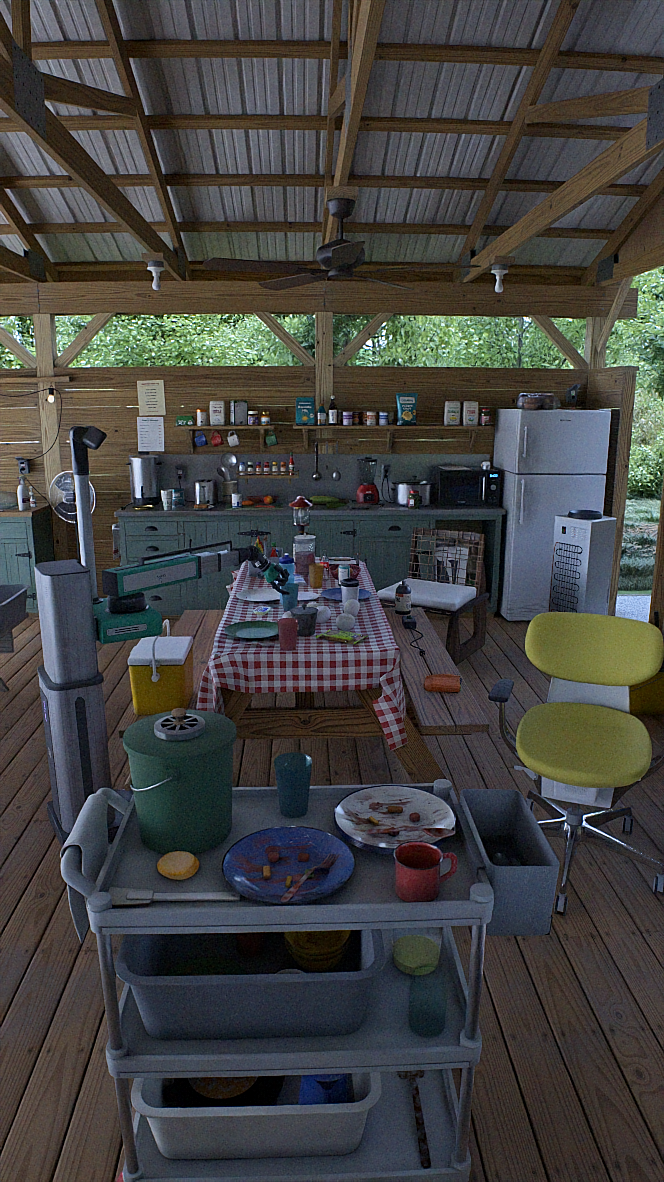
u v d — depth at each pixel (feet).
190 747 4.851
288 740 12.975
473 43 12.873
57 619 8.581
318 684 9.847
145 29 12.414
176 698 10.355
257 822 5.400
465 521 21.370
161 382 20.073
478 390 20.515
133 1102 4.915
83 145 15.475
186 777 4.812
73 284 19.227
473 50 12.897
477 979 4.564
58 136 9.175
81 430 9.050
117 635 8.947
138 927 4.317
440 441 20.816
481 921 4.424
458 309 19.836
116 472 20.616
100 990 7.325
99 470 20.581
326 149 15.287
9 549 19.459
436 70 13.527
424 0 11.916
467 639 18.505
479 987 4.587
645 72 13.311
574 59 13.041
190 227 18.587
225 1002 4.697
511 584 19.356
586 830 9.295
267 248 19.936
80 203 17.590
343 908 4.344
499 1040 6.745
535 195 17.657
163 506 19.163
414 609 15.776
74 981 7.434
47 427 20.223
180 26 12.380
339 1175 4.920
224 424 19.867
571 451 18.568
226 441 20.549
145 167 16.302
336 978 4.602
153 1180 4.862
